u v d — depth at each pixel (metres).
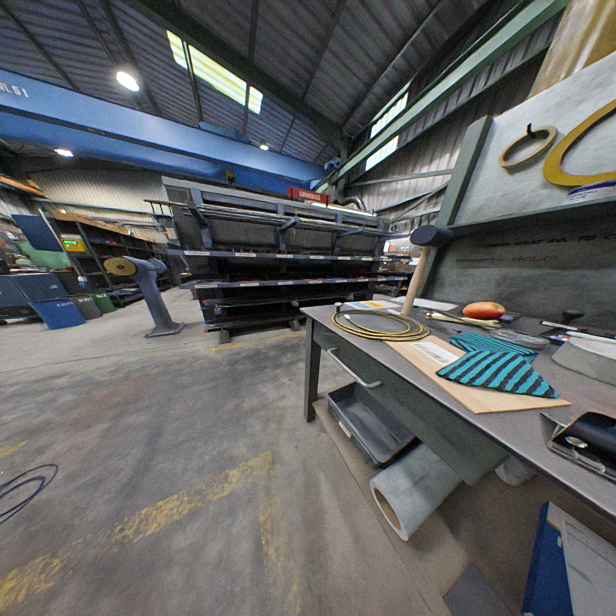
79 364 1.260
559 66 0.444
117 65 3.851
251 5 2.879
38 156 6.456
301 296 2.014
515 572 0.338
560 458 0.126
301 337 1.773
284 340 1.698
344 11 2.769
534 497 0.449
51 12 3.171
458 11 2.612
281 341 1.675
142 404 0.909
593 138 0.381
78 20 3.313
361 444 0.518
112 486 0.574
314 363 0.642
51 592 0.389
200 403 0.920
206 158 4.303
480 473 0.179
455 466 0.202
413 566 0.344
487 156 0.533
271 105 4.570
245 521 0.499
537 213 0.362
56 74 4.094
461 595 0.311
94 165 7.020
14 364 1.251
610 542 0.377
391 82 3.630
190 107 4.991
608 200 0.293
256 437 0.742
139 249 3.960
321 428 0.787
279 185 6.145
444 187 3.079
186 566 0.424
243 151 4.475
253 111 4.800
